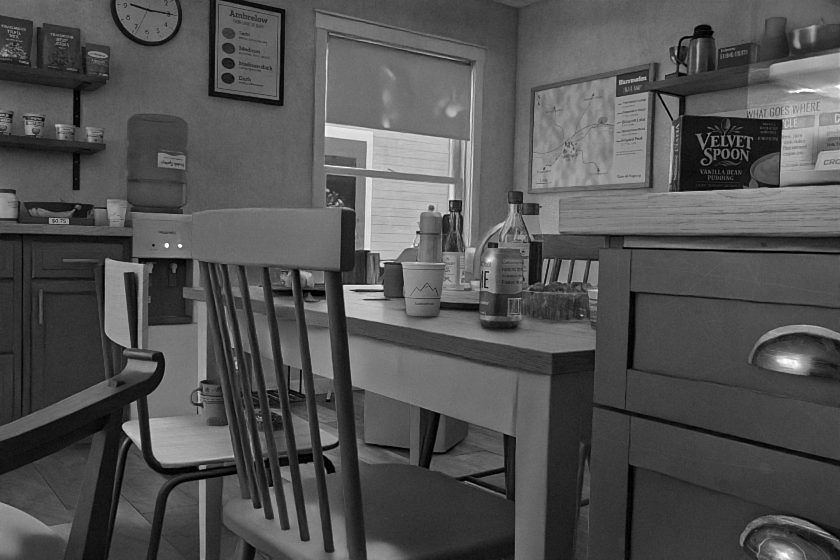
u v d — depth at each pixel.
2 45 3.246
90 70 3.456
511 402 1.066
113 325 1.548
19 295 3.013
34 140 3.300
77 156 3.626
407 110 4.704
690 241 0.755
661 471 0.760
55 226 3.022
